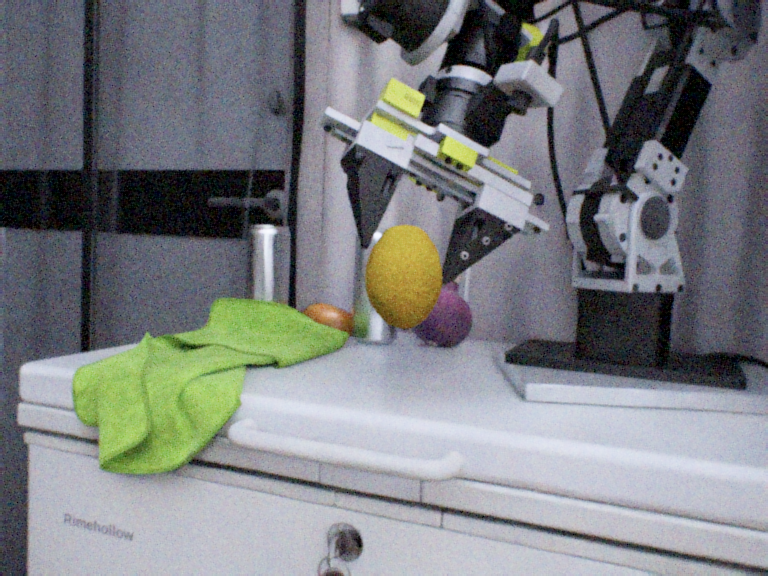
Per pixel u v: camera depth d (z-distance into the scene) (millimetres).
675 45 673
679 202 901
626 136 653
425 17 508
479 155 510
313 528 525
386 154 489
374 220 495
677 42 669
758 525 403
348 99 1088
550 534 459
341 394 554
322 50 1084
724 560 412
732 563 426
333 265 1103
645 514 428
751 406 546
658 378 591
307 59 1095
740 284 880
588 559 449
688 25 614
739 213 876
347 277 1107
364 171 487
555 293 968
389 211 1072
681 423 507
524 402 554
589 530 440
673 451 434
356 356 741
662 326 611
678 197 902
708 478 411
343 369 663
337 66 1081
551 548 457
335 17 1076
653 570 433
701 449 441
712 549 413
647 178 616
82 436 602
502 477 459
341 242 1103
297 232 1116
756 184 871
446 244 1037
